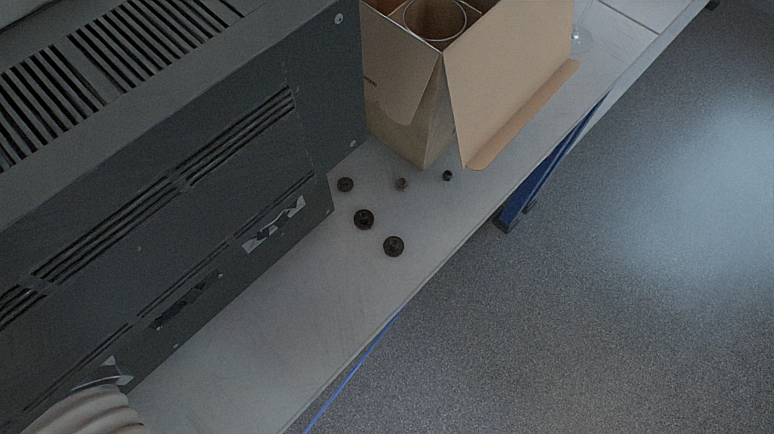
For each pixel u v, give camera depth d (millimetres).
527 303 1431
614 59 771
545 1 544
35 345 282
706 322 1404
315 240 624
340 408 1297
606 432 1269
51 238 237
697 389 1319
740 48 1911
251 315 579
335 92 348
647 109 1769
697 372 1339
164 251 318
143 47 262
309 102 331
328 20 287
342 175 670
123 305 324
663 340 1380
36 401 322
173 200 290
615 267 1483
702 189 1612
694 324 1401
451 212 643
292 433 1268
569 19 608
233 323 574
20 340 269
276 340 565
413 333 1390
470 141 562
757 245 1517
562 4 577
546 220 1558
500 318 1410
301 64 295
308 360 554
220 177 310
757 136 1713
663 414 1289
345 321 575
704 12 2007
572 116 718
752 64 1872
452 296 1441
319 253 616
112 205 253
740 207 1580
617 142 1701
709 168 1650
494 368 1345
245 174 330
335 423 1279
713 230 1542
